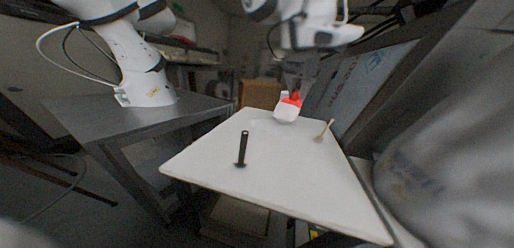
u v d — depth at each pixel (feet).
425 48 0.777
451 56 0.725
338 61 2.440
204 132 4.667
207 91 6.861
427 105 0.900
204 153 0.951
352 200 0.728
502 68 0.435
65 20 2.363
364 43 1.621
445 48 0.714
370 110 1.063
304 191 0.747
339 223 0.607
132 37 1.052
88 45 2.700
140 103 1.366
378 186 0.733
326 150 1.173
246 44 18.029
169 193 2.015
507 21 0.614
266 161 0.947
